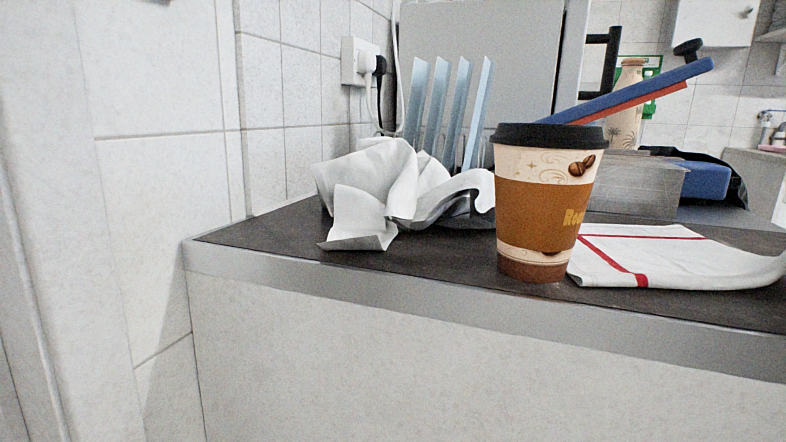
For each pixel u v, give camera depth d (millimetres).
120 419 329
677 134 2081
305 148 568
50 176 261
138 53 323
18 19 233
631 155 650
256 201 478
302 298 352
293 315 360
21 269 262
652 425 275
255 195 475
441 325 312
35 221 257
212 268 379
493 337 300
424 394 333
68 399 292
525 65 744
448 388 324
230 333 393
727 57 1930
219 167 425
